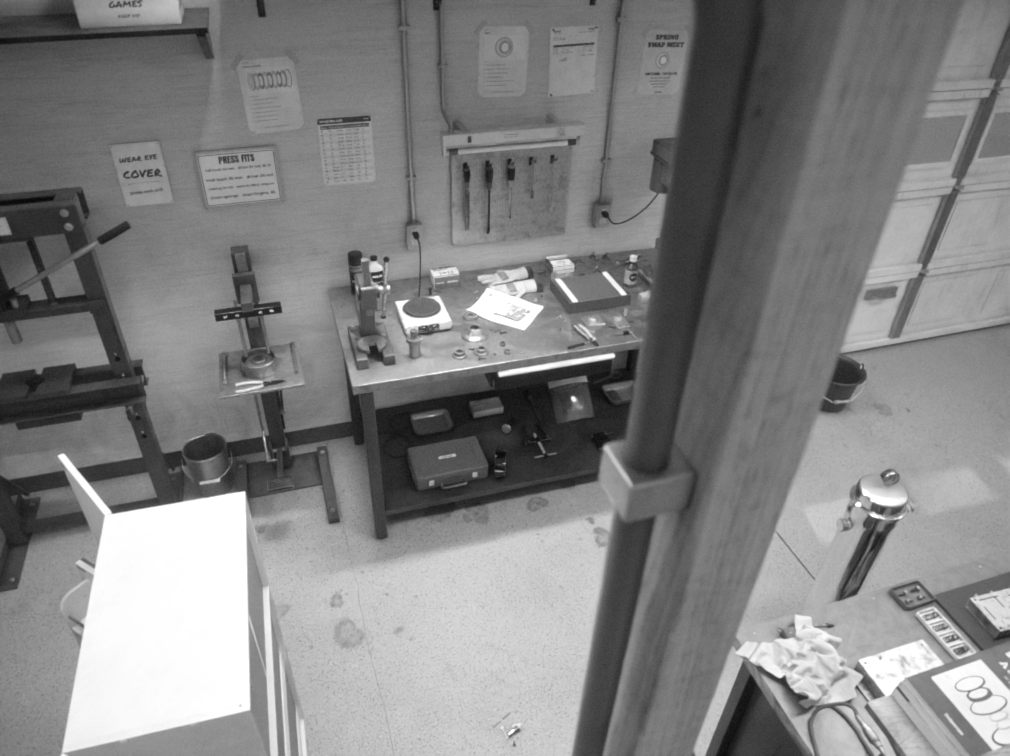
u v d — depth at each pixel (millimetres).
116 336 2792
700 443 331
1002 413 4135
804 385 307
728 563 371
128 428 3449
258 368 2997
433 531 3346
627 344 3015
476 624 2949
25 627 2885
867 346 4617
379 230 3250
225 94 2745
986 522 3447
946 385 4347
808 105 231
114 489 3518
